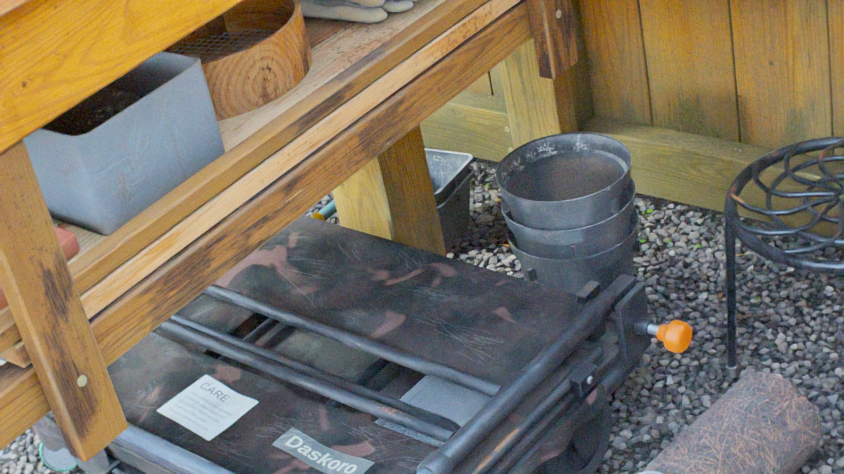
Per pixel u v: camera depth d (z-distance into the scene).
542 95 1.969
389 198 1.709
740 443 1.412
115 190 1.037
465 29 1.270
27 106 0.885
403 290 1.570
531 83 1.969
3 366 0.972
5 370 0.968
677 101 1.944
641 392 1.674
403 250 1.635
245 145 1.093
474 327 1.483
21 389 0.958
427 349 1.464
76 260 0.993
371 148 1.198
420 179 1.748
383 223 1.728
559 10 1.339
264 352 1.549
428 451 1.372
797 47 1.775
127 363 1.593
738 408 1.447
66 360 0.960
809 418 1.456
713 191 1.930
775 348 1.699
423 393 1.470
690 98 1.927
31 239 0.915
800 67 1.788
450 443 1.322
